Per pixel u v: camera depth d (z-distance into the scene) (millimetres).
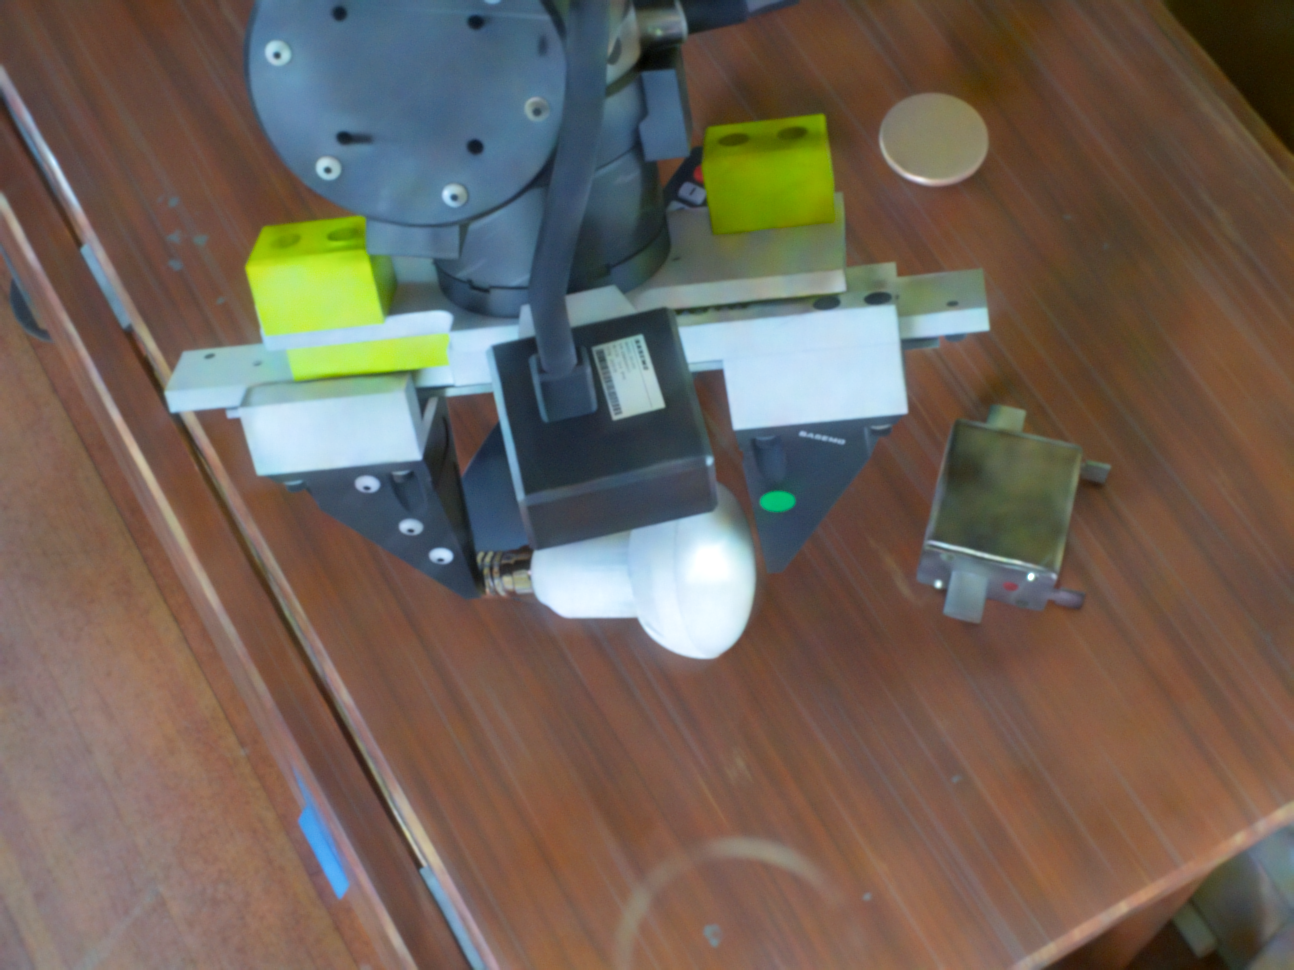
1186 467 808
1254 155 865
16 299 1693
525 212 523
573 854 748
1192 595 786
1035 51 887
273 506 804
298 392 569
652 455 485
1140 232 851
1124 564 792
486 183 435
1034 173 863
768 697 771
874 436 564
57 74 887
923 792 756
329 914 1500
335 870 893
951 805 754
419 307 551
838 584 789
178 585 1604
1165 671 774
